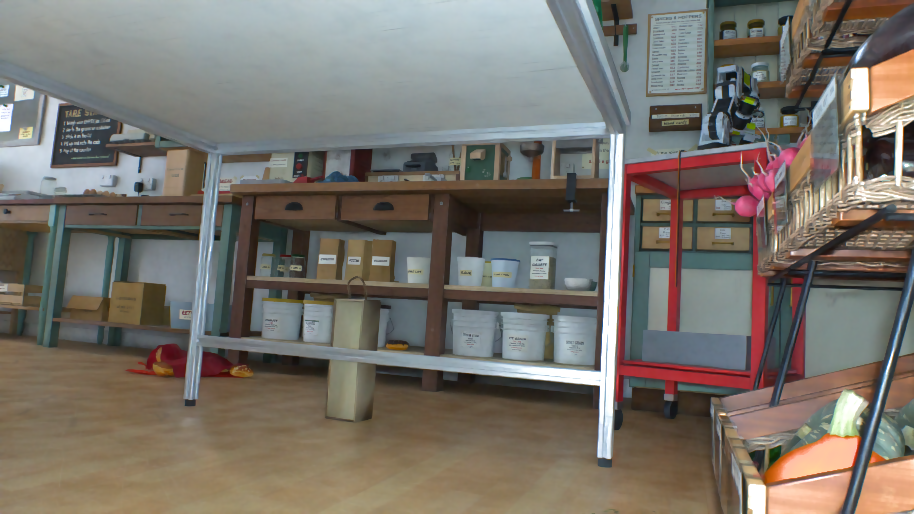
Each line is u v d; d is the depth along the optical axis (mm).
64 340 4114
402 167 3468
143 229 3424
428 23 1075
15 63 1371
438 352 2698
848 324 2243
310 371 3214
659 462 1528
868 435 513
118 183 4173
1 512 878
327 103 1528
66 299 4216
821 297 2282
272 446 1437
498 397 2637
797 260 1046
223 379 2629
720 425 873
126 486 1050
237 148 1942
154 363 2582
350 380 1845
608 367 1470
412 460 1392
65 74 1426
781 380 999
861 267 1034
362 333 1848
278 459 1318
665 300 2466
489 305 3212
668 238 2482
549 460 1479
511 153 3265
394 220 2842
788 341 1021
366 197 2886
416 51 1193
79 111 4358
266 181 3064
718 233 2421
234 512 961
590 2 1006
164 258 3964
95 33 1191
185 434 1497
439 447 1550
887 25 599
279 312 3060
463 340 2722
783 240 978
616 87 1310
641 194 2553
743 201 1259
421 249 3374
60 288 3576
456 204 2895
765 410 984
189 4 1054
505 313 2697
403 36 1132
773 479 713
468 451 1525
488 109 1499
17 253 4317
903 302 516
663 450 1684
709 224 2455
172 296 3908
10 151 4585
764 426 981
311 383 2702
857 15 935
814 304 2288
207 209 1956
